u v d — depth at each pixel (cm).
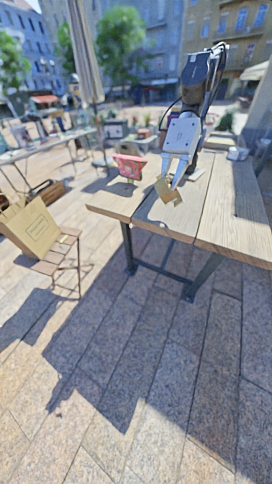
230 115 236.0
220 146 88.1
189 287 91.4
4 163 117.6
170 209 46.9
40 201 67.1
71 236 83.1
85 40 160.2
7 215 59.8
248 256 32.9
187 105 31.8
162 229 42.1
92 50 169.2
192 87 26.3
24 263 71.2
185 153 34.3
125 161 53.9
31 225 63.5
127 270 114.3
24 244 63.6
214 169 67.8
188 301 93.6
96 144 331.1
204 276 70.4
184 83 26.6
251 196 49.7
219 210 45.1
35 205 64.5
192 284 84.4
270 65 193.0
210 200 49.3
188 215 44.3
